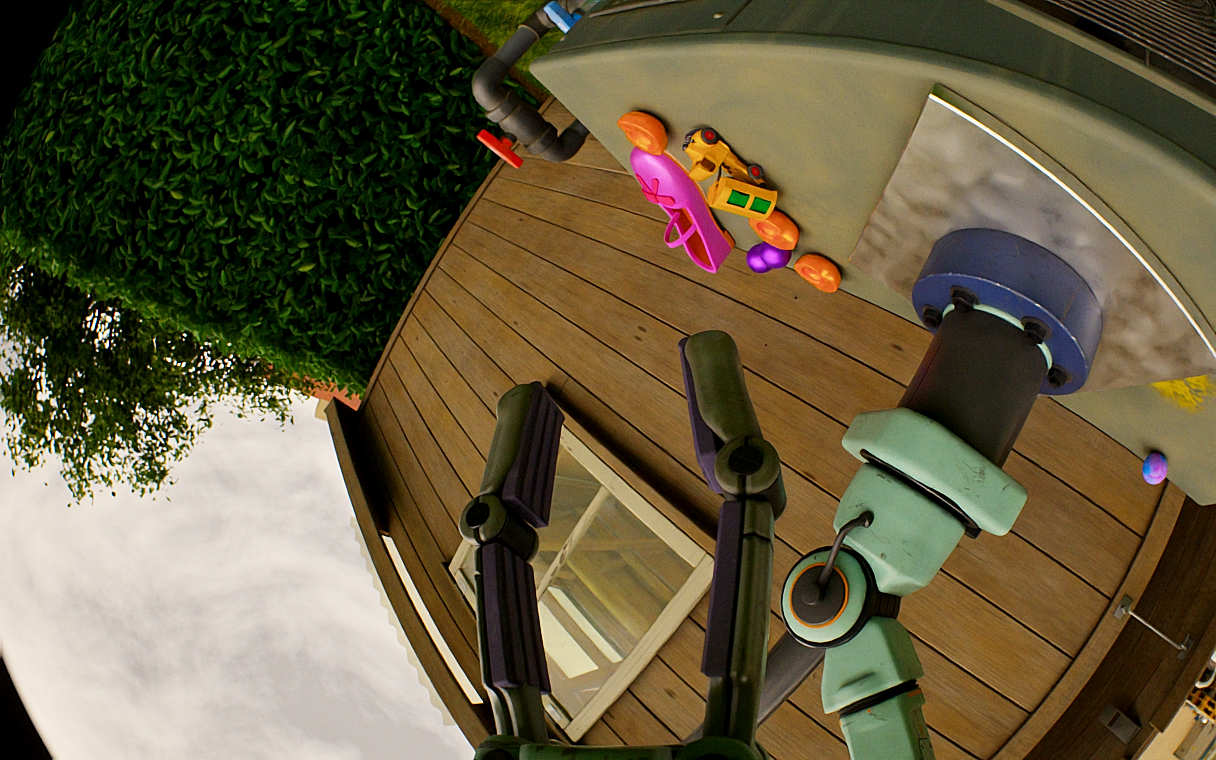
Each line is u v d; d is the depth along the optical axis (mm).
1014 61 155
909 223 318
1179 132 91
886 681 228
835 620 268
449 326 1564
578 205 1364
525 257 1423
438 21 1547
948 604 600
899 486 271
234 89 1028
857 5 222
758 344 916
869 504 283
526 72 1905
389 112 1735
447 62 1734
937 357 291
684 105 376
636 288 1127
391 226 2038
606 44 354
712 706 55
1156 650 359
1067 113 134
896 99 220
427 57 1617
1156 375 203
